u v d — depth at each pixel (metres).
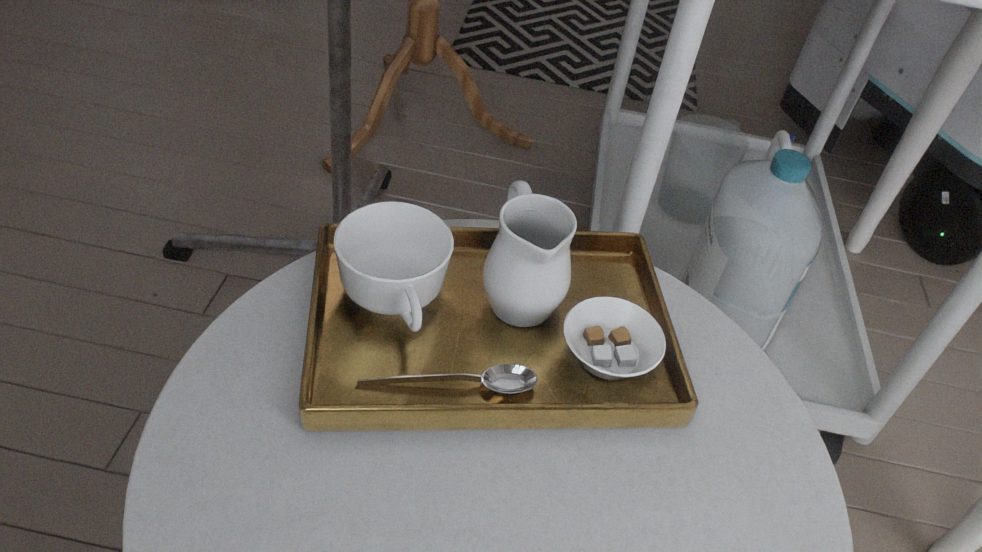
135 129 1.487
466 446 0.575
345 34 0.955
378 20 1.932
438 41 1.476
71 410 1.031
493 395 0.605
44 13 1.751
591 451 0.586
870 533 1.053
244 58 1.722
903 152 1.343
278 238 1.221
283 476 0.539
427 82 1.750
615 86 1.432
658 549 0.535
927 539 1.058
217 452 0.545
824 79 1.640
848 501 1.085
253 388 0.588
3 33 1.669
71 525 0.920
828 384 1.073
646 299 0.703
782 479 0.591
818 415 1.014
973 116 1.341
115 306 1.167
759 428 0.623
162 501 0.514
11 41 1.651
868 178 1.699
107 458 0.988
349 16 0.946
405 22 1.943
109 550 0.905
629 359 0.631
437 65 1.809
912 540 1.053
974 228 1.387
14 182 1.335
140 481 0.522
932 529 1.070
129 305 1.172
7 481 0.949
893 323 1.366
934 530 1.069
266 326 0.633
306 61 1.748
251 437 0.558
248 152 1.480
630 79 1.872
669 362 0.646
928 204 1.473
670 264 1.213
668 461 0.589
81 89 1.558
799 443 0.618
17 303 1.148
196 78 1.640
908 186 1.504
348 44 0.968
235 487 0.528
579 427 0.595
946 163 1.407
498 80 1.796
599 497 0.559
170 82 1.616
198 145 1.476
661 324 0.667
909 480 1.125
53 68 1.599
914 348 0.931
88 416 1.028
